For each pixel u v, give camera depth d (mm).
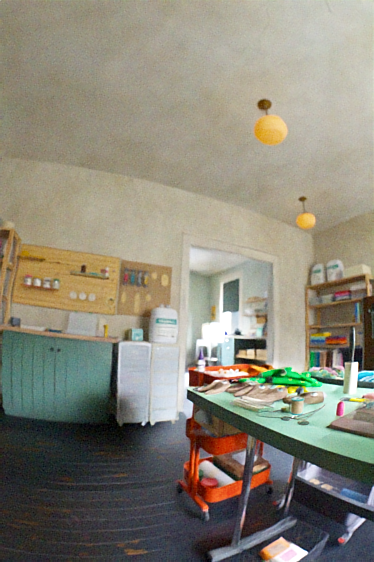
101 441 1600
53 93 1514
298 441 361
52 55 1132
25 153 2244
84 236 2556
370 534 424
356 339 3110
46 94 1506
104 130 2073
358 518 511
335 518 539
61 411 1798
